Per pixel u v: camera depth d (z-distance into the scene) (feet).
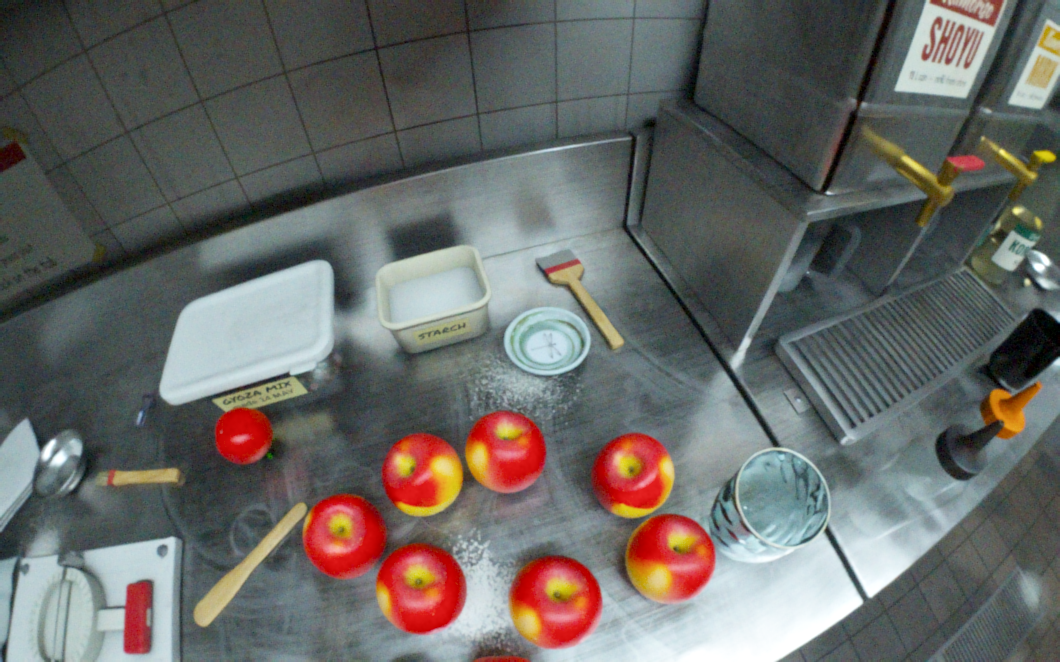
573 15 1.363
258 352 1.313
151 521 1.176
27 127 0.885
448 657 0.971
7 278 1.176
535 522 1.220
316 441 1.408
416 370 1.597
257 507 1.241
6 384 1.412
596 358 1.601
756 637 0.949
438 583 0.938
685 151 1.553
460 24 1.285
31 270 1.219
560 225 1.987
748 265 1.394
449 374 1.580
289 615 1.023
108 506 1.193
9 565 0.942
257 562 1.109
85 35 0.812
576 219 1.988
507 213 1.847
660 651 0.958
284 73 1.204
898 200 1.161
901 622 2.684
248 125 1.281
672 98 1.602
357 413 1.481
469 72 1.428
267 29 1.077
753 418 1.400
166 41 0.959
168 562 1.044
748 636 0.955
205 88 1.125
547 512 1.239
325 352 1.325
